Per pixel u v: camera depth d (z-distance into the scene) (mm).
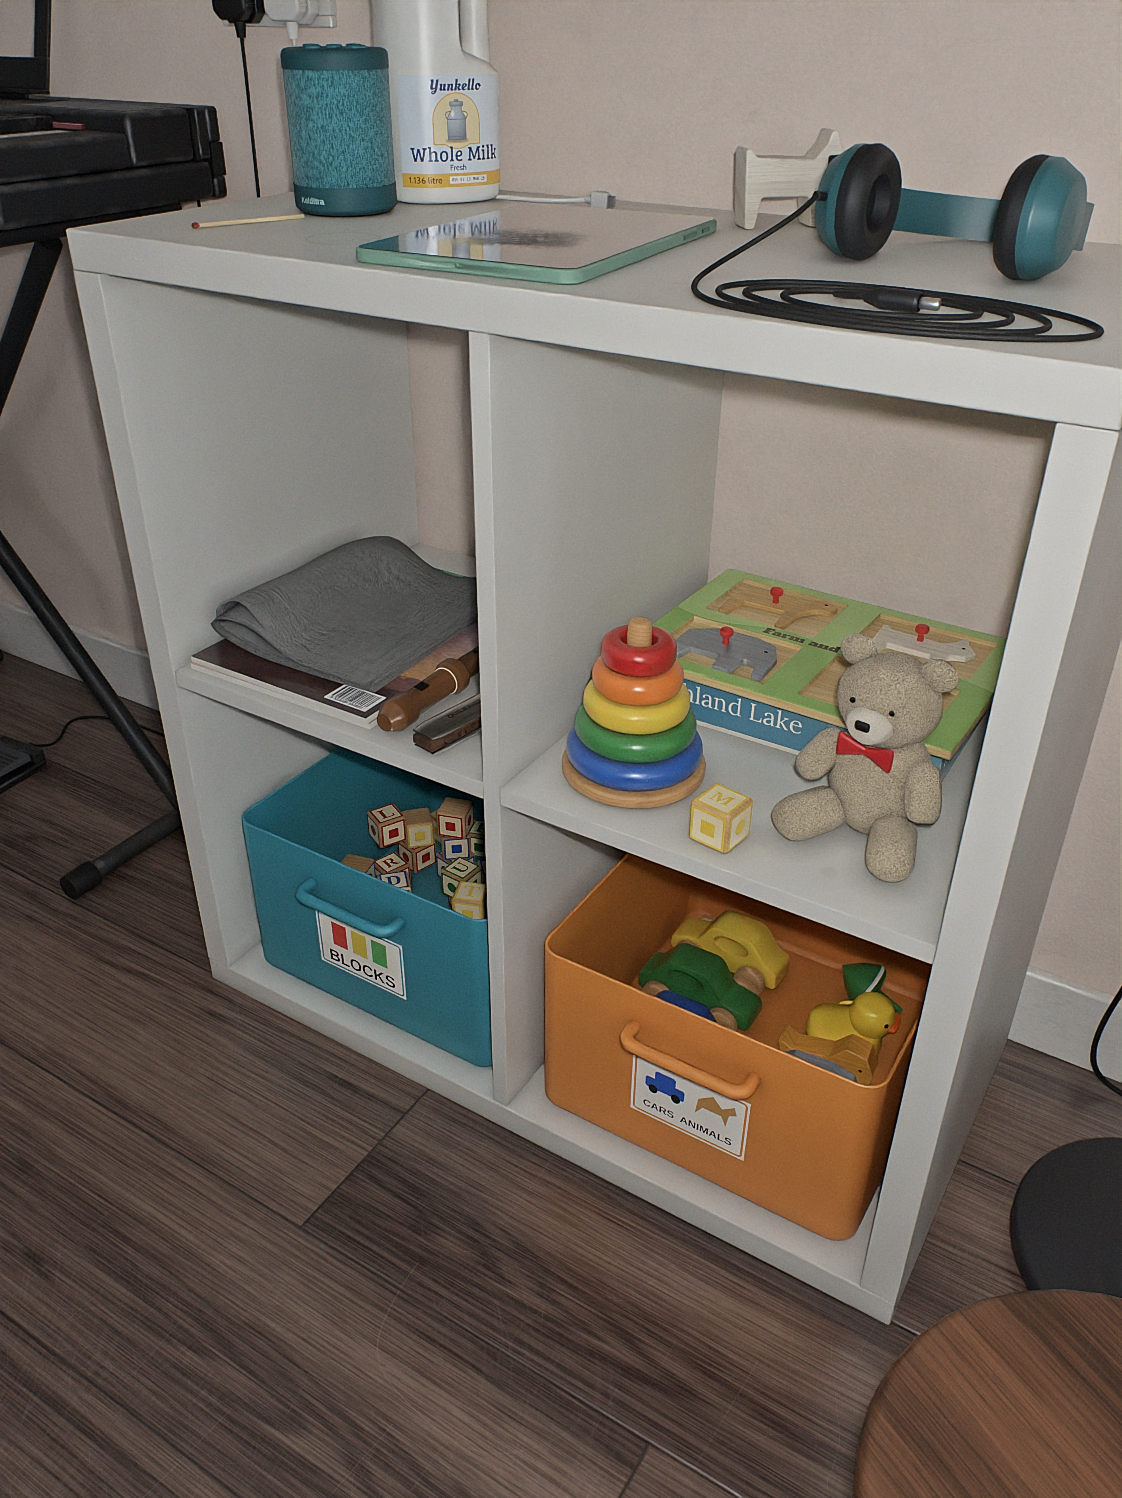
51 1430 903
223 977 1309
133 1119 1155
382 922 1145
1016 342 615
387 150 961
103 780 1658
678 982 1217
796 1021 1222
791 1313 986
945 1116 858
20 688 1880
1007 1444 639
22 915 1413
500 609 864
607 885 1130
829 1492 867
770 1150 994
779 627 1055
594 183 1082
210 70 1252
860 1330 973
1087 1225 1028
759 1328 975
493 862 983
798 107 961
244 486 1112
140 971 1332
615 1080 1063
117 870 1486
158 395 999
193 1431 903
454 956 1108
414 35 958
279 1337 967
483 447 798
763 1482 873
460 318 760
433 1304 992
